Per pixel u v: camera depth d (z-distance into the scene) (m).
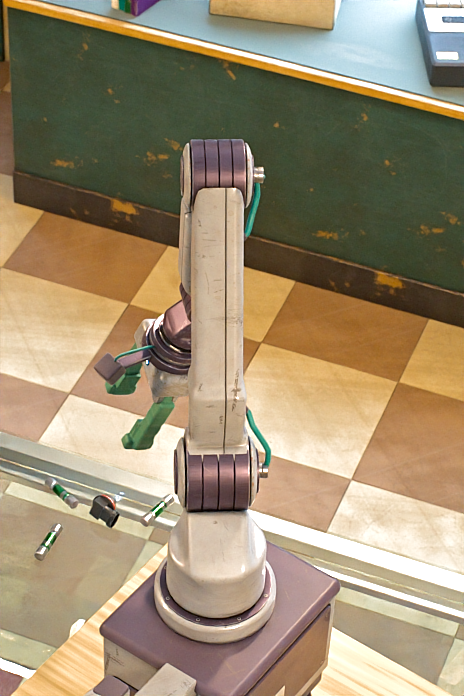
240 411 1.838
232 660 1.897
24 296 4.081
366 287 4.084
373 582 2.321
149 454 3.749
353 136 3.851
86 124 4.096
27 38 4.004
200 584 1.867
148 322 2.113
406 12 3.951
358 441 3.797
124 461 3.733
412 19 3.932
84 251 4.199
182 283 1.987
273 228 4.087
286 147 3.933
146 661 1.904
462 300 4.008
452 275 3.985
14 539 3.572
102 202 4.213
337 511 3.656
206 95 3.924
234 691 1.869
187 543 1.876
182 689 1.869
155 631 1.920
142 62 3.931
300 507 3.660
